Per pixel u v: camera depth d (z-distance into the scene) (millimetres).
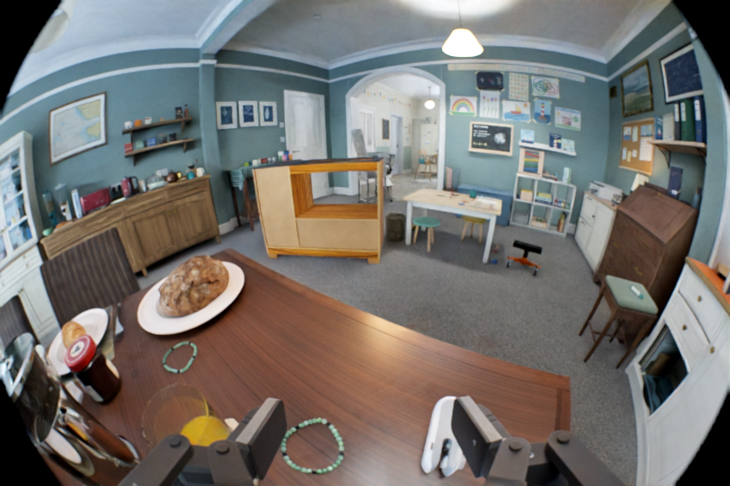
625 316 660
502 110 2692
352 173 4604
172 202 1930
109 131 1279
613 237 1286
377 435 199
